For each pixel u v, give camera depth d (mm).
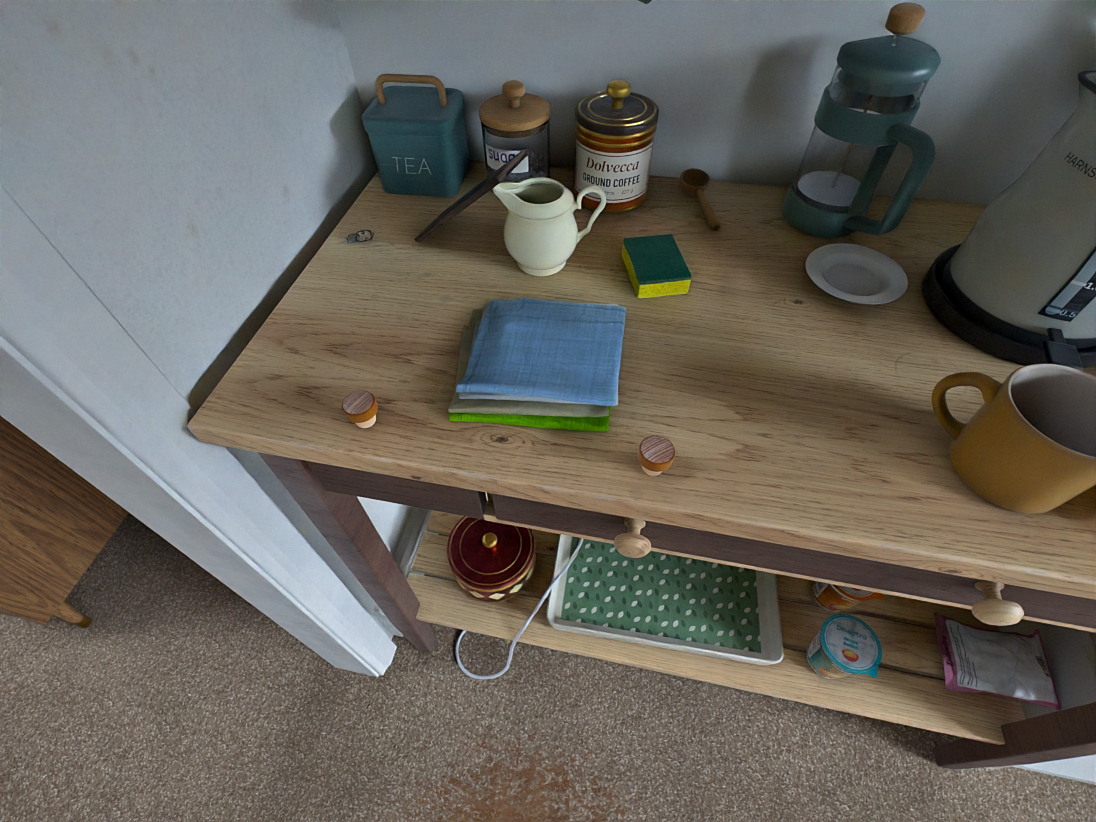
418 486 566
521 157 581
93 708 1134
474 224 689
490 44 674
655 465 432
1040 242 469
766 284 604
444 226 687
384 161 698
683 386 516
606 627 996
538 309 574
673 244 615
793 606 1016
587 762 1056
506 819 1003
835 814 998
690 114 689
